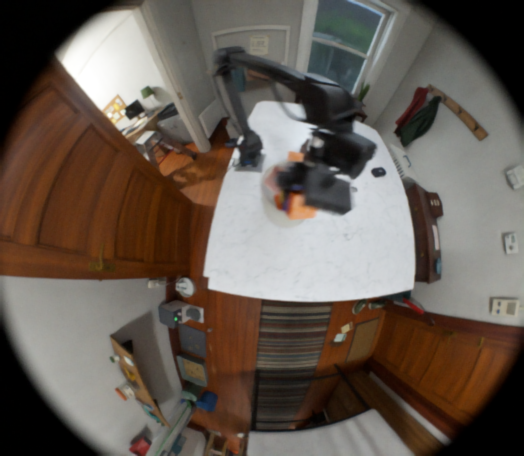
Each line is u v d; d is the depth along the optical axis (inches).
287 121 29.66
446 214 16.39
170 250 37.74
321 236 22.20
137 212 23.23
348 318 43.60
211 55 17.78
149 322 26.91
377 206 23.74
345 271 20.81
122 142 12.96
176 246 41.14
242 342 41.89
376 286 19.90
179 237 43.54
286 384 35.06
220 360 38.92
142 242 24.93
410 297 29.00
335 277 20.62
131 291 22.78
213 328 43.07
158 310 33.34
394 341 28.52
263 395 32.59
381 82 17.97
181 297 45.66
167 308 34.06
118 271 15.32
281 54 20.36
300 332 42.85
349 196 5.88
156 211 30.82
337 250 21.65
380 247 21.67
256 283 20.52
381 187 25.04
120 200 16.81
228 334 42.66
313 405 28.22
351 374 33.29
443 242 17.82
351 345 39.67
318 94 3.90
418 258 23.11
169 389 18.47
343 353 38.96
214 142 64.12
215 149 62.52
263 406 29.35
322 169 6.87
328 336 42.00
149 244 27.28
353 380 28.24
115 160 12.83
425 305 19.97
